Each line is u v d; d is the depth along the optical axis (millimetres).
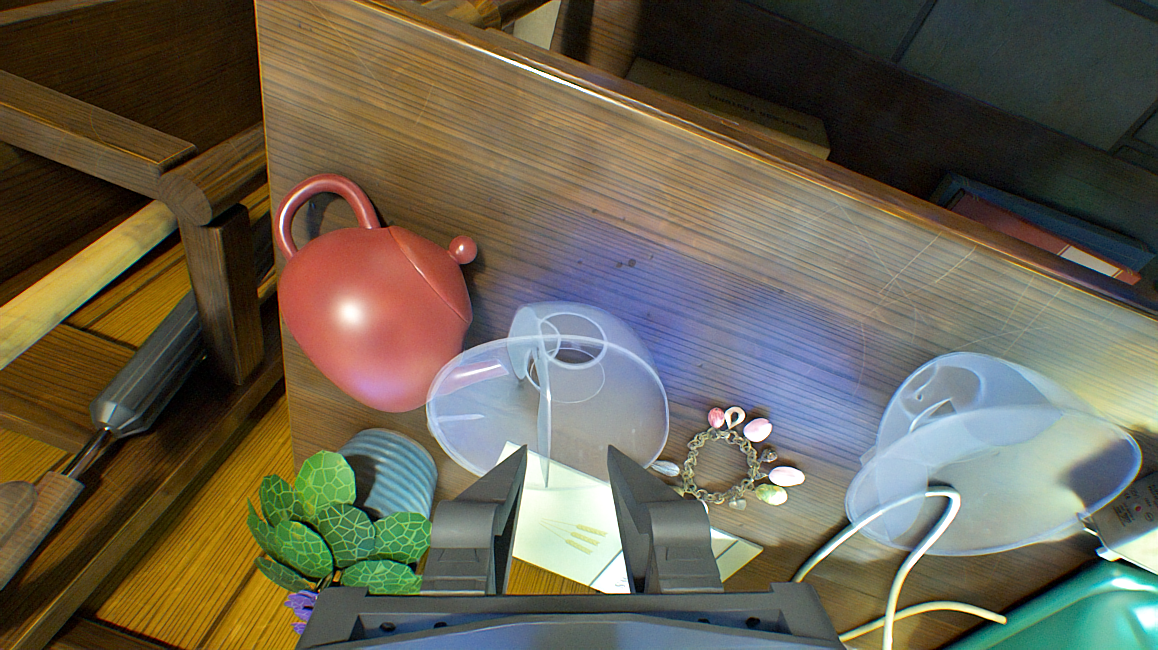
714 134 258
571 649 148
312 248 270
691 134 258
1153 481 317
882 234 267
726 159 261
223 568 476
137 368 469
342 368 258
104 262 366
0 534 312
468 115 273
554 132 269
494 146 280
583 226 297
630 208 286
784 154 265
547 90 258
